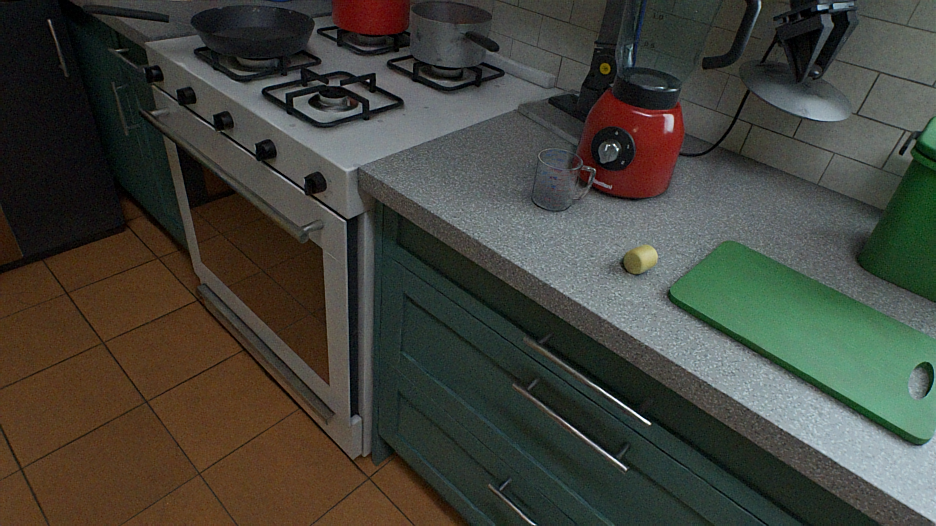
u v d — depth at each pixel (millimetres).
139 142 1804
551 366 850
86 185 1936
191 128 1300
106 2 1509
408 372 1164
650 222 881
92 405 1544
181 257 2080
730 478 700
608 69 1066
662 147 873
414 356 1138
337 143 1004
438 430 1188
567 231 837
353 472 1463
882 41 908
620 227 860
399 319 1107
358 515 1374
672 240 846
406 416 1265
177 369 1670
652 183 908
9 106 1669
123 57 1493
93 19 1657
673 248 828
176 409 1561
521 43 1382
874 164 979
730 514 722
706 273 767
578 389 829
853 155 995
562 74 1336
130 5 1509
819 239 891
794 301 737
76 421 1500
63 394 1563
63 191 1891
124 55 1608
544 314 829
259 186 1168
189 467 1429
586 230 844
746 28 768
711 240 857
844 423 594
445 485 1246
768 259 811
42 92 1714
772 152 1084
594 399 814
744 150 1118
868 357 664
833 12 836
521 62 1403
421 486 1451
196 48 1270
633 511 861
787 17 861
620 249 812
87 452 1434
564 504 964
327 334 1219
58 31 1670
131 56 1582
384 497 1417
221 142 1214
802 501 652
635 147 869
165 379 1637
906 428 582
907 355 674
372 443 1438
